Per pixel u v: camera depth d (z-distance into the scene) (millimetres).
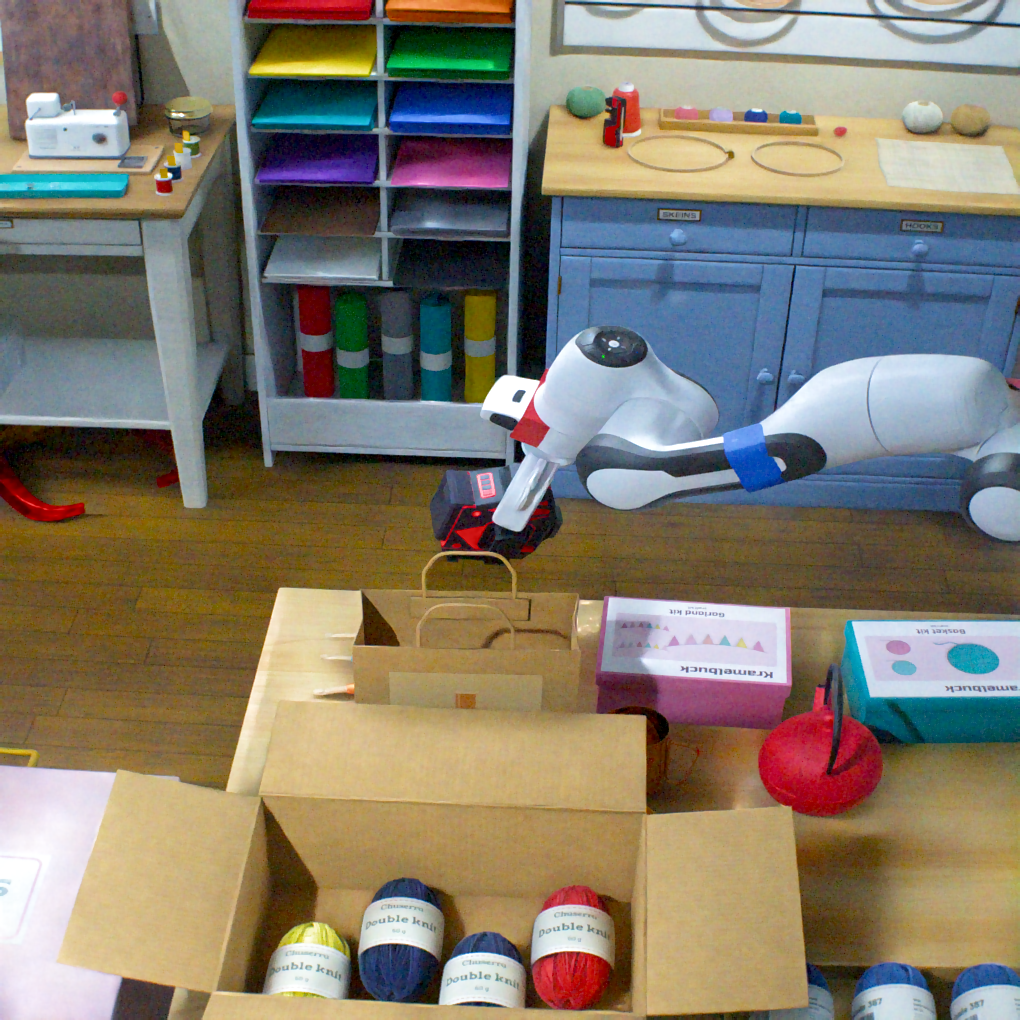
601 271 3294
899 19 3334
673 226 3221
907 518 3623
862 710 1952
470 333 3732
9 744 2997
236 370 3896
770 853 1600
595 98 3396
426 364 3708
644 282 3312
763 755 1857
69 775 2118
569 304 3347
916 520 3618
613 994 1658
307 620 2149
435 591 1838
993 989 1575
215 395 3994
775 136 3383
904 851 1829
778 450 1670
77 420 3549
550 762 1714
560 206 3204
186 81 3510
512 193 3279
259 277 3461
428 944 1634
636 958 1603
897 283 3277
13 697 3102
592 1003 1611
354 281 3457
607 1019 1445
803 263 3260
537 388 1893
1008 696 1924
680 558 3494
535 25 3397
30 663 3184
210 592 3376
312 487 3685
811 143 3340
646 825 1654
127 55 3325
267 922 1729
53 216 3133
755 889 1564
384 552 3496
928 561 3497
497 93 3316
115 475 3712
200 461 3538
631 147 3316
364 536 3540
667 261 3272
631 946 1707
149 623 3291
